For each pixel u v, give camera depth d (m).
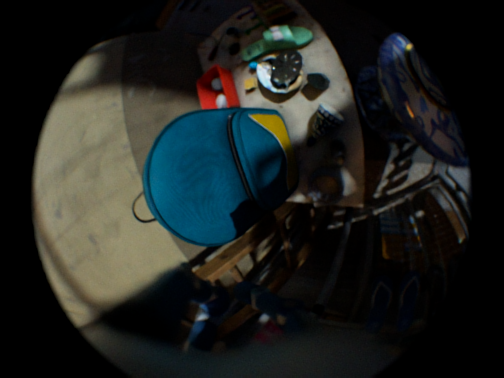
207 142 0.226
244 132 0.240
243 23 0.206
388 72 0.080
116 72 0.173
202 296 0.061
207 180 0.233
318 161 0.371
